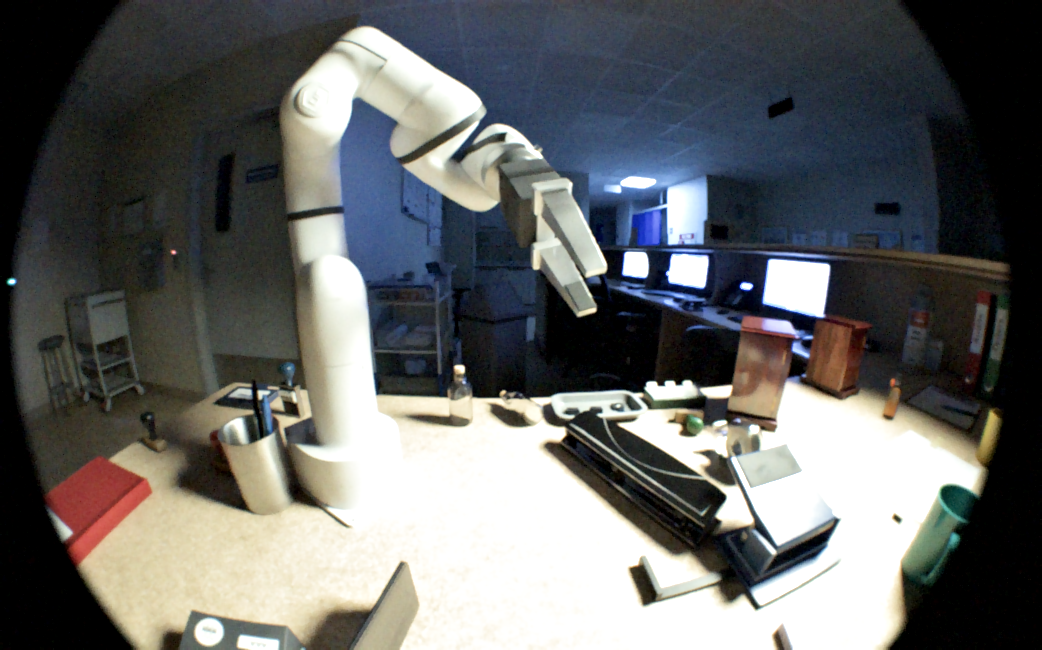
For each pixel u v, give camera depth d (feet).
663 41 5.777
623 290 8.894
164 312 5.708
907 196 6.686
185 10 2.565
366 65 0.898
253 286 6.092
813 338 2.035
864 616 0.318
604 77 8.078
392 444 1.158
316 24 4.751
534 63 7.595
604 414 1.785
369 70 0.914
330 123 0.884
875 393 1.678
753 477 0.846
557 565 0.867
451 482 1.295
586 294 0.967
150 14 2.024
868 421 1.340
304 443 1.068
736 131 10.143
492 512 1.123
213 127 5.084
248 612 0.504
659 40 5.773
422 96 1.031
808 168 11.740
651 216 25.847
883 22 1.906
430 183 1.303
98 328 4.195
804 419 1.568
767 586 0.598
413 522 1.041
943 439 0.794
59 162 2.772
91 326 3.949
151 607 0.324
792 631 0.401
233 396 1.743
